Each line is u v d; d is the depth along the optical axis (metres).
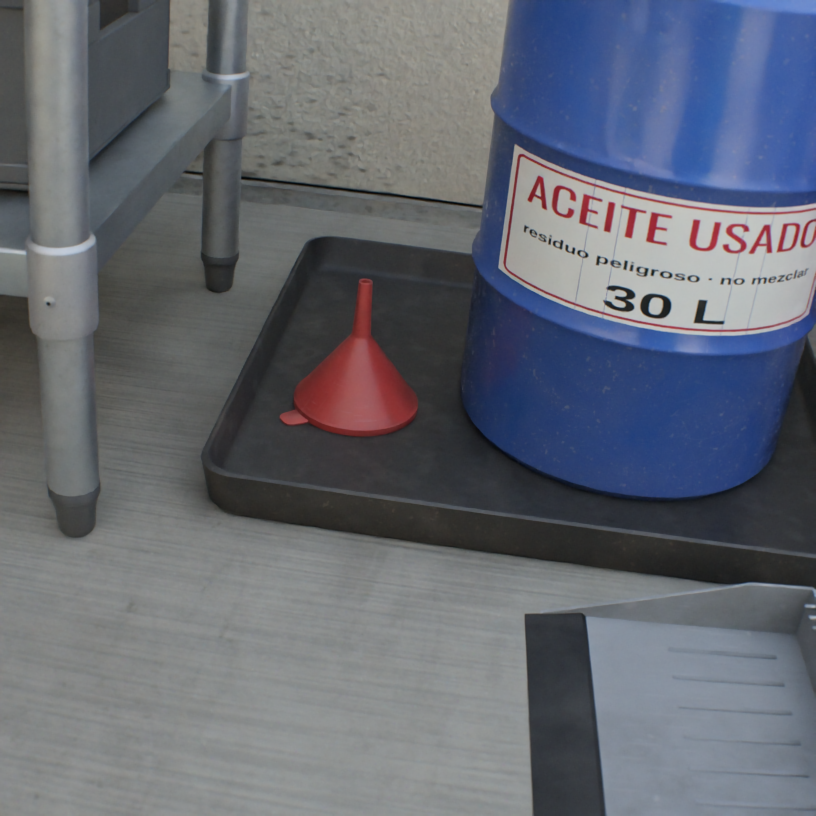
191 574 0.903
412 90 1.541
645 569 0.945
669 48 0.827
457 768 0.759
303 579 0.911
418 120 1.561
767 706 0.823
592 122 0.881
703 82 0.833
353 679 0.822
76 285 0.806
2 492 0.967
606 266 0.925
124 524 0.948
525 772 0.760
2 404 1.083
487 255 1.031
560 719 0.799
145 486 0.995
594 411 0.987
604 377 0.970
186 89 1.161
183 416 1.094
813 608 0.855
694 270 0.908
